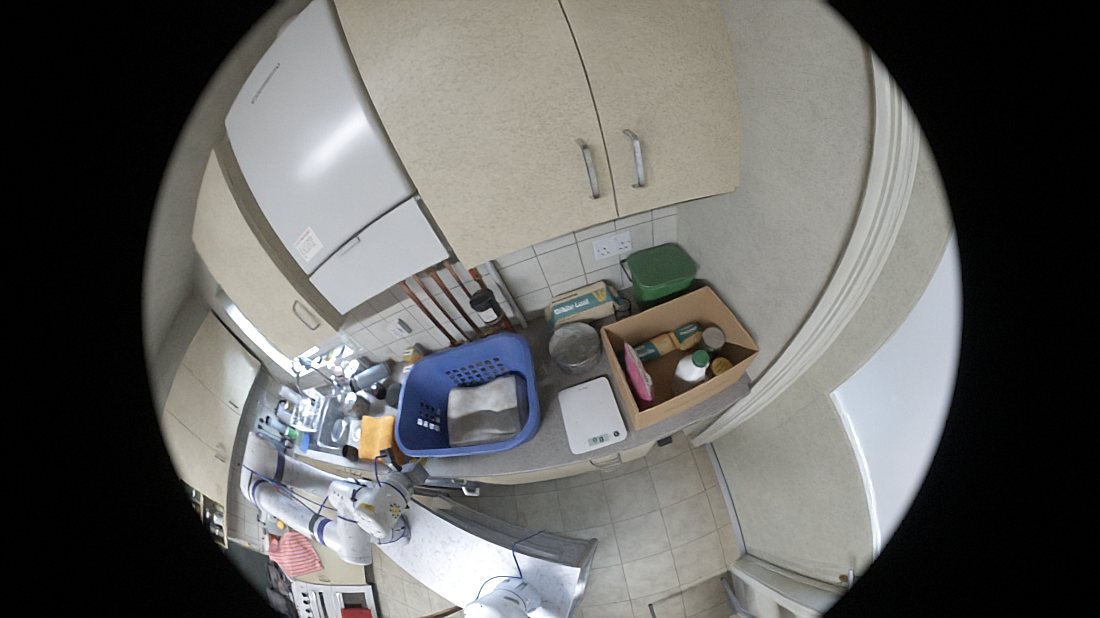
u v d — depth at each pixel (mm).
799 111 136
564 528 1009
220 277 201
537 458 617
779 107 171
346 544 204
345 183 276
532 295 938
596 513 1037
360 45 105
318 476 450
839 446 200
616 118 282
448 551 600
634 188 373
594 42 188
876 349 136
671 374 669
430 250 416
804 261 279
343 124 202
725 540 619
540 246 790
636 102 262
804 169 197
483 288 742
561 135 297
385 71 160
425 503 1251
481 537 665
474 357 750
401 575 728
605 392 690
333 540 193
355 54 113
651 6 125
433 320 830
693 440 1113
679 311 681
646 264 755
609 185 365
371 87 170
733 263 537
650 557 729
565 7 139
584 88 245
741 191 399
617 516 988
